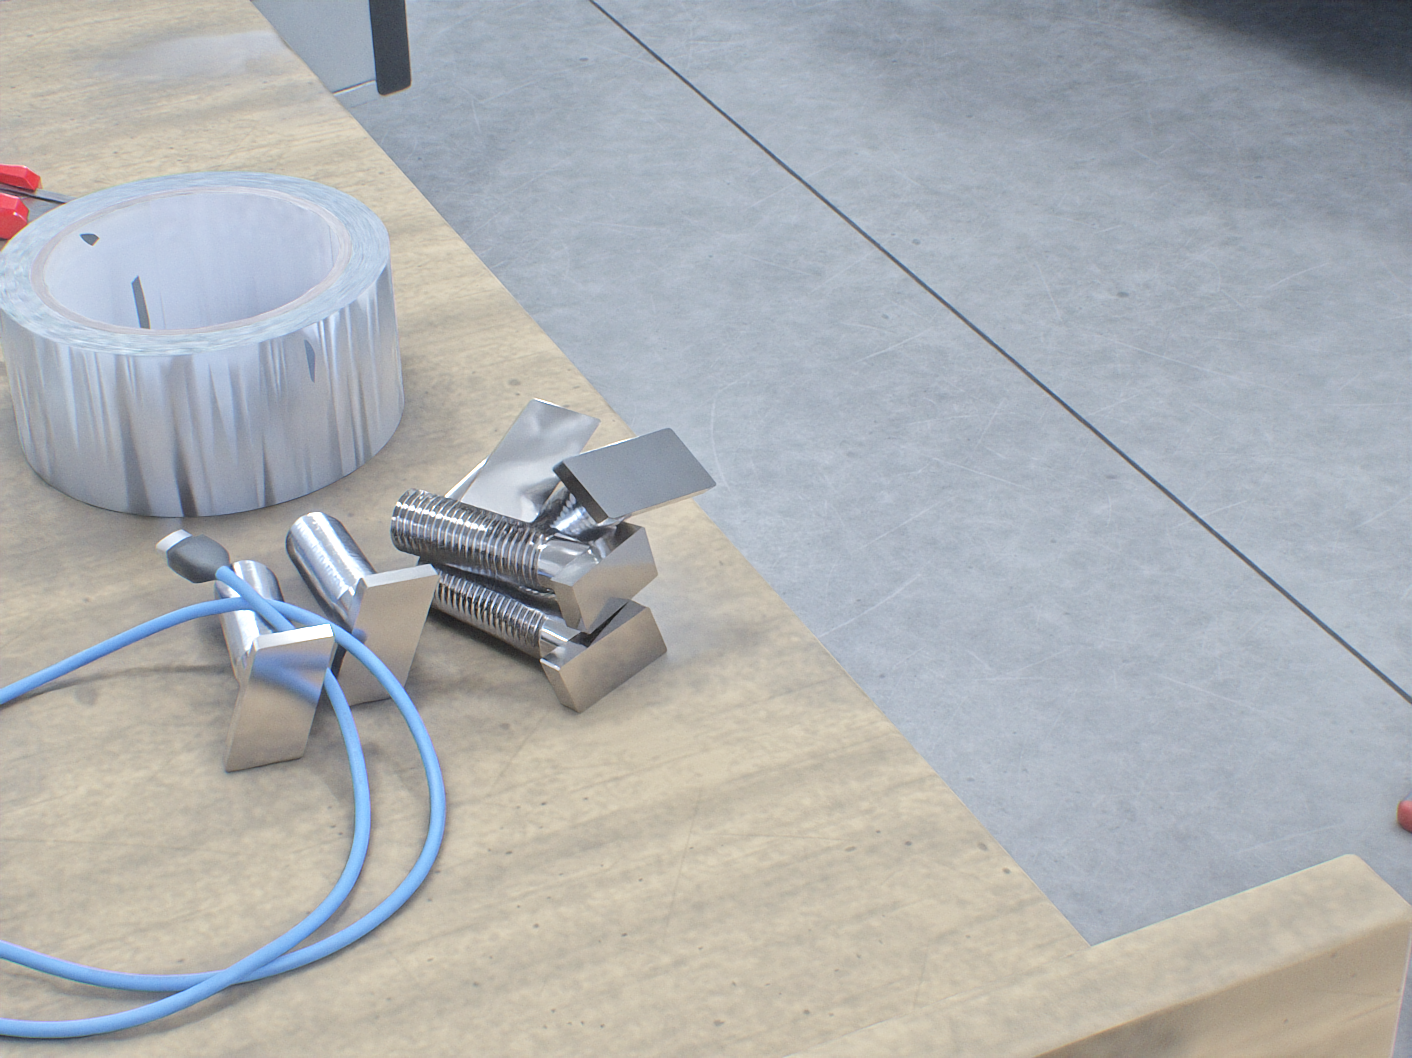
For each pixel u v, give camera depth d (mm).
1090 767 1962
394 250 810
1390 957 440
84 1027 529
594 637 613
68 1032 528
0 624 650
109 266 735
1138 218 2696
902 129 2880
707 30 3113
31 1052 528
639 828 582
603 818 585
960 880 566
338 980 543
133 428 674
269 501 691
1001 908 558
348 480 702
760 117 2912
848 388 2424
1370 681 2044
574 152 2846
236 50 939
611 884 566
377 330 699
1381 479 2282
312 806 590
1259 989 429
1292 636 2095
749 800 589
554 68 3030
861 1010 534
